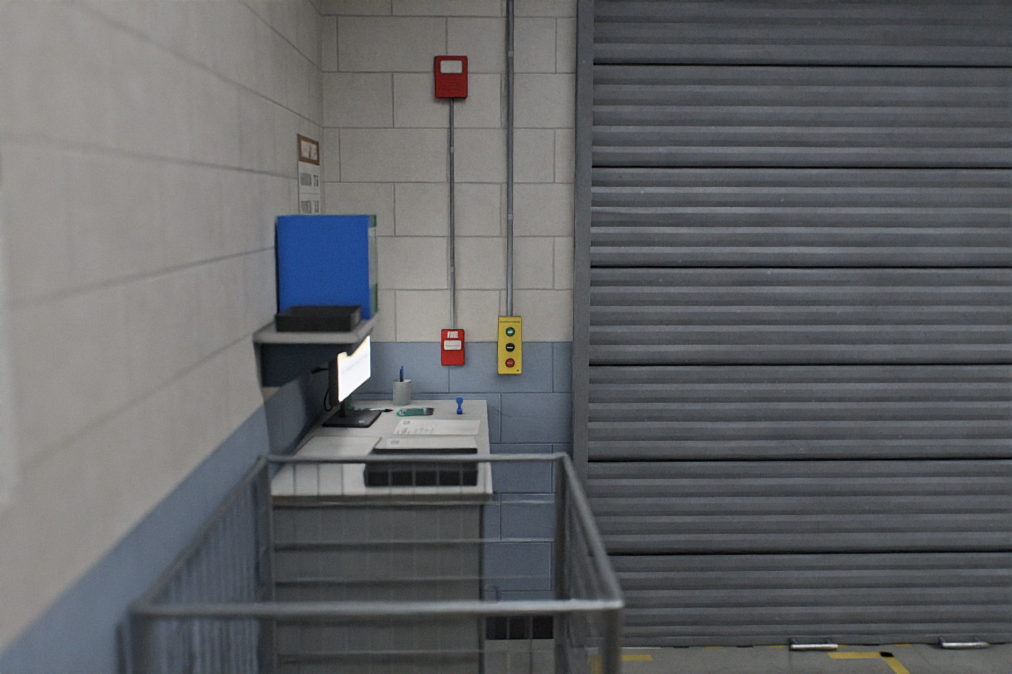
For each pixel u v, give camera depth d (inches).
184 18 74.33
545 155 144.12
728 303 146.24
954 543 151.61
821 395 148.10
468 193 144.52
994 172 145.08
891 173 144.58
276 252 108.59
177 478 72.40
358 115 142.50
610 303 145.68
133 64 63.21
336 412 134.92
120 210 60.85
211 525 75.79
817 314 146.75
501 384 148.58
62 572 52.23
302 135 123.97
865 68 142.87
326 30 140.74
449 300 146.60
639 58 141.89
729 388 147.56
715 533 150.41
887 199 145.08
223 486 85.60
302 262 107.61
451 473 101.39
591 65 139.30
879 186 144.98
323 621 101.16
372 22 140.79
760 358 147.41
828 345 147.69
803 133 143.72
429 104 142.60
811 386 148.00
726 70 142.15
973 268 146.74
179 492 72.88
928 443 149.74
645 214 144.26
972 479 150.45
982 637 152.74
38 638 49.35
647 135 143.06
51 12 50.98
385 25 140.90
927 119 144.01
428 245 145.38
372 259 111.56
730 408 147.95
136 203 63.73
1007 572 152.26
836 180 144.46
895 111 143.76
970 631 153.30
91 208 56.26
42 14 49.92
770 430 148.60
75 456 53.95
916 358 148.17
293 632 101.22
